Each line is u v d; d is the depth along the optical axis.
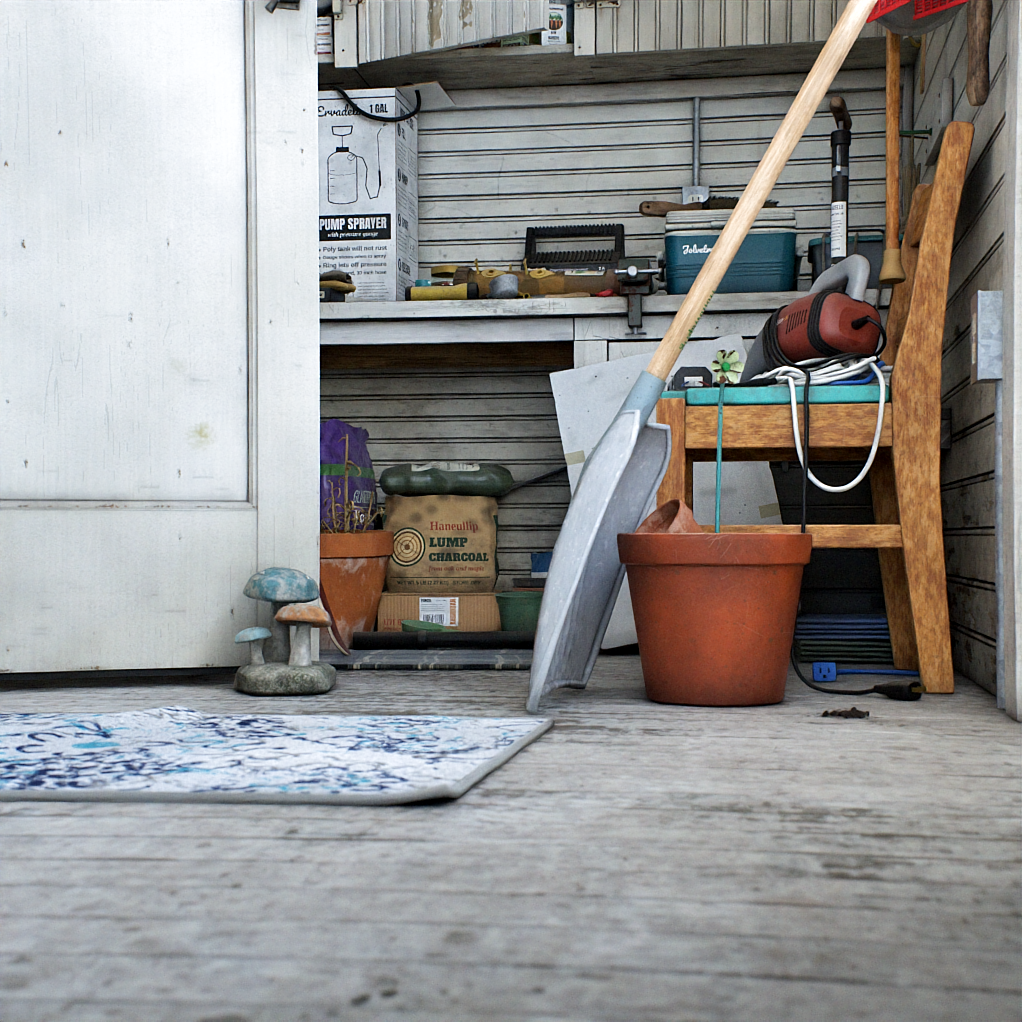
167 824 1.301
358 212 3.591
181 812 1.357
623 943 0.915
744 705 2.179
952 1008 0.802
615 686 2.478
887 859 1.161
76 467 2.477
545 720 1.945
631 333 3.303
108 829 1.284
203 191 2.533
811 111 2.172
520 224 3.766
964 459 2.673
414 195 3.740
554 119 3.759
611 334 3.334
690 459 2.839
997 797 1.442
